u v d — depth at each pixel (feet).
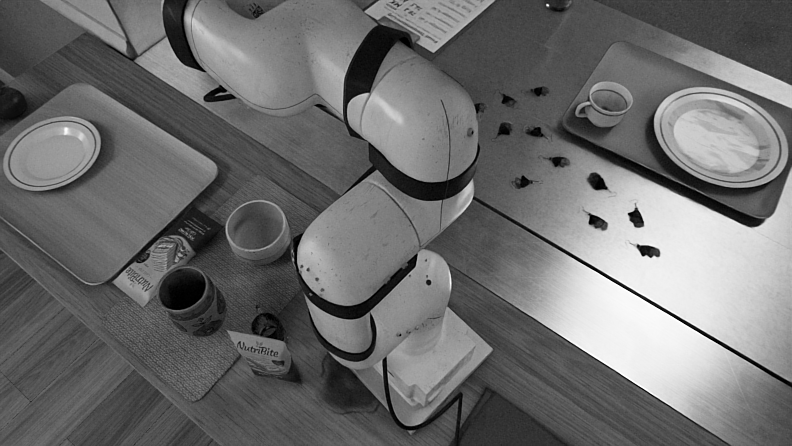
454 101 1.326
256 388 2.867
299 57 1.425
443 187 1.449
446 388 2.817
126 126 3.740
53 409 5.741
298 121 3.778
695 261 3.249
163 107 3.845
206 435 5.616
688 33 8.669
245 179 3.537
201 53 1.530
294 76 1.430
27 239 3.310
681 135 3.694
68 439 5.592
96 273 3.177
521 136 3.724
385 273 1.515
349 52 1.398
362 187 1.547
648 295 3.139
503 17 4.330
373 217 1.476
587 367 2.928
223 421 2.783
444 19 4.296
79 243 3.283
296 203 3.430
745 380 2.891
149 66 4.039
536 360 2.947
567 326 3.038
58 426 5.656
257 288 3.138
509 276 3.191
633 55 4.089
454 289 3.154
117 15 3.787
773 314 3.083
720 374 2.907
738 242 3.315
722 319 3.067
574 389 2.870
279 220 3.306
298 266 1.568
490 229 3.350
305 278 1.537
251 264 3.215
